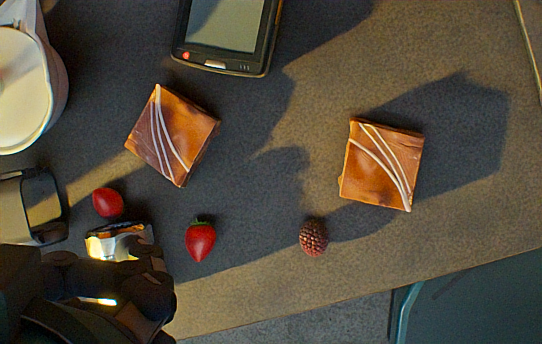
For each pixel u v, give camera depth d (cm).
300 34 48.4
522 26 45.4
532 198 47.6
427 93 47.7
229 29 46.5
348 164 46.8
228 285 51.5
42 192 52.3
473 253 48.7
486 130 47.5
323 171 49.5
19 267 18.8
